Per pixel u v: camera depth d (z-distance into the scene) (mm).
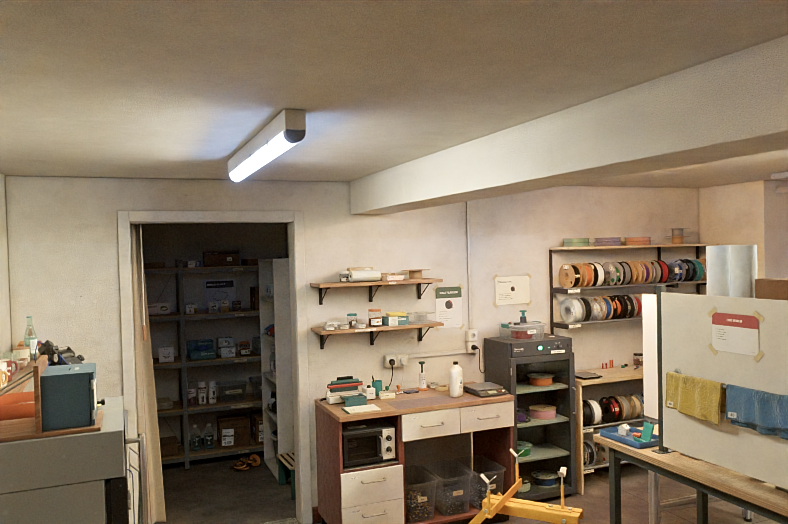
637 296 5293
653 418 4020
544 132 2434
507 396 4343
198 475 5496
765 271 5177
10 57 1567
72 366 2205
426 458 4784
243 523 4494
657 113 1918
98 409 2374
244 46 1527
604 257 5364
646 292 5534
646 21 1423
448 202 3669
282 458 5111
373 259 4607
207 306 6012
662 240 5592
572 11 1351
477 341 4880
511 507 3468
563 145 2331
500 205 4988
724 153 1921
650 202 5537
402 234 4687
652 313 3991
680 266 5429
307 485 4436
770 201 5187
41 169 3538
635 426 5511
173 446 5653
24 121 2297
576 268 5029
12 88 1851
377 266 4619
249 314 5828
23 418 2214
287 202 4372
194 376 6041
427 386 4683
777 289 2471
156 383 5918
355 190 4423
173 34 1432
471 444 4923
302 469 4422
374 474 3995
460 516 4255
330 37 1478
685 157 1987
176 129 2510
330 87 1927
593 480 5155
